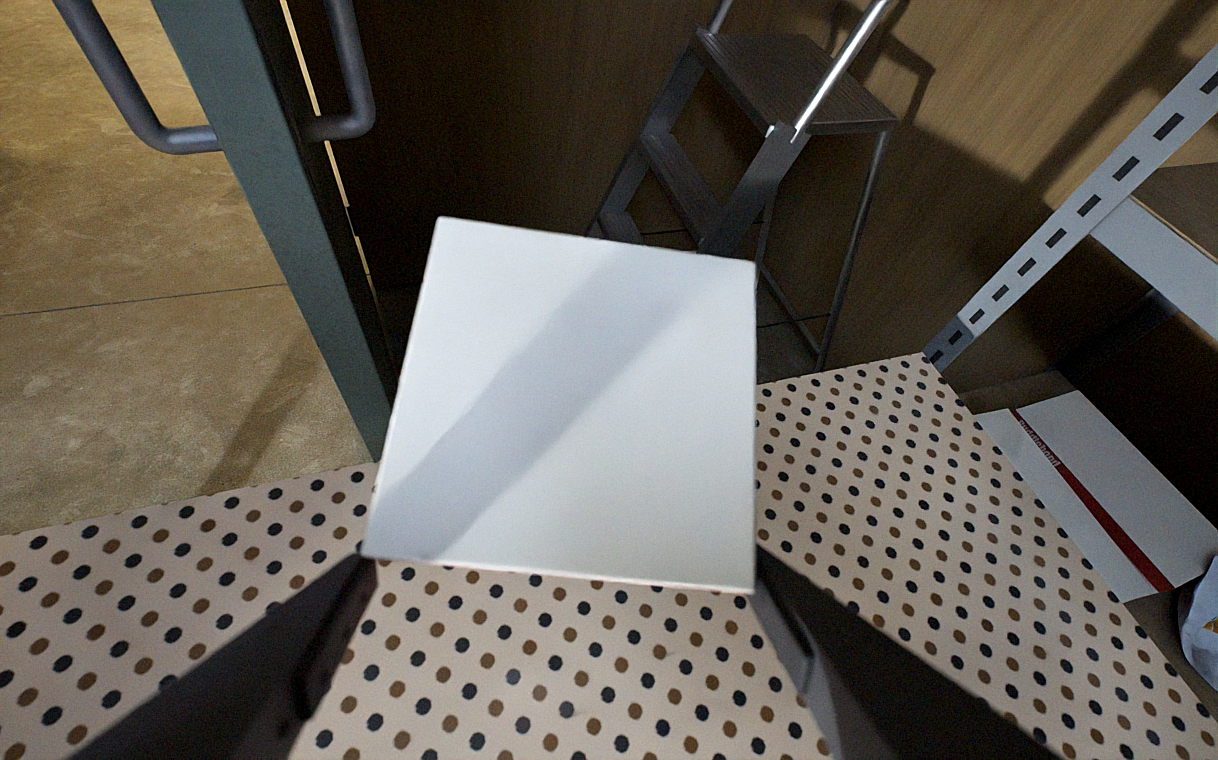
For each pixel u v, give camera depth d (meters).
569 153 1.377
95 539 0.369
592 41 1.174
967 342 0.644
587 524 0.103
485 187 1.380
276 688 0.072
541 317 0.116
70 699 0.318
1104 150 0.848
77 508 1.098
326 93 1.093
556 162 1.386
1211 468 0.798
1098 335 0.884
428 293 0.115
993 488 0.496
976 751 0.066
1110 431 0.782
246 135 0.289
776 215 1.641
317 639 0.084
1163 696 0.407
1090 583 0.453
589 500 0.105
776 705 0.367
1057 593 0.444
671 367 0.116
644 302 0.120
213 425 1.240
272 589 0.366
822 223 1.462
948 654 0.403
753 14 1.237
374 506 0.100
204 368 1.322
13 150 1.669
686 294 0.122
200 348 1.353
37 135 1.723
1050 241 0.539
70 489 1.117
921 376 0.567
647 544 0.103
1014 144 0.970
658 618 0.389
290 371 1.351
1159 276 0.466
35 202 1.558
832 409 0.524
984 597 0.433
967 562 0.449
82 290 1.405
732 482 0.109
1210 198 0.492
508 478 0.104
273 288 1.496
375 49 1.058
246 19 0.251
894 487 0.482
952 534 0.462
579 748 0.338
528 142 1.318
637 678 0.365
